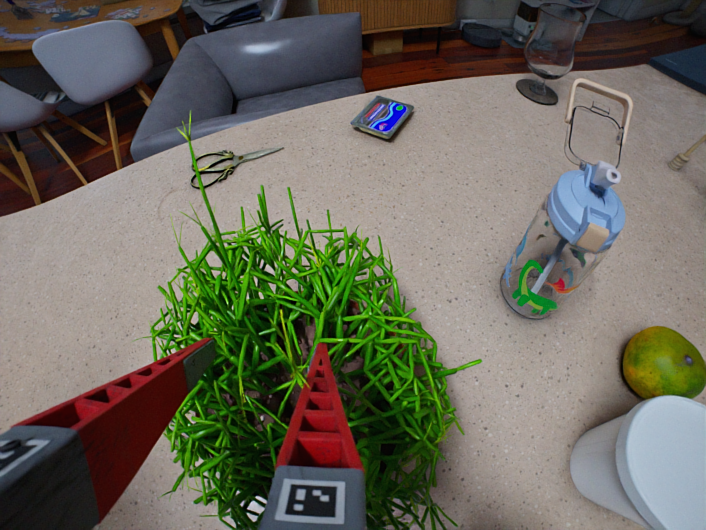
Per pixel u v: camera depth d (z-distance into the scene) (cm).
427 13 200.1
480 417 31.4
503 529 25.5
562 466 28.0
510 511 26.3
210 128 82.3
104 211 46.4
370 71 219.1
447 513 26.8
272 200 45.5
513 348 34.8
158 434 11.0
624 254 40.0
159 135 82.4
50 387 32.7
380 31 203.4
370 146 50.1
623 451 20.0
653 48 259.4
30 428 6.9
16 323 37.0
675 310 35.4
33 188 164.7
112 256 42.1
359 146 50.1
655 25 284.9
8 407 31.6
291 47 117.2
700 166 48.8
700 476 19.0
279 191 46.3
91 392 9.1
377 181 46.6
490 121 53.1
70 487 6.7
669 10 298.5
